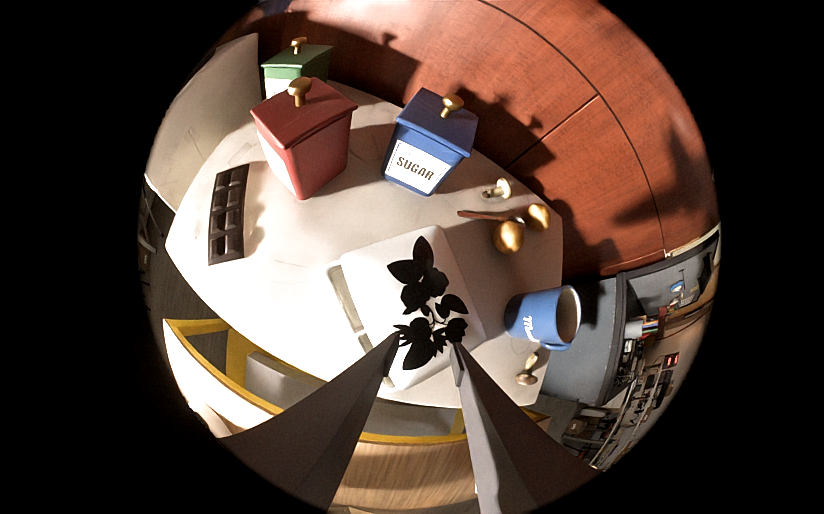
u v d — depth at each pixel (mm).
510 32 150
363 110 276
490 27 154
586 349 484
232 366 435
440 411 674
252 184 179
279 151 122
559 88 199
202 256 126
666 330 1298
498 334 255
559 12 76
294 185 168
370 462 224
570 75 169
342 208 221
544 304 205
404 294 174
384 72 269
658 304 494
